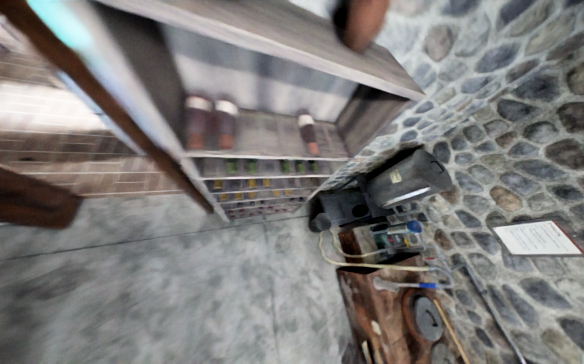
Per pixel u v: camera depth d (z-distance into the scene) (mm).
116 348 1082
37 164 1382
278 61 588
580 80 843
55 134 1532
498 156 1137
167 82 453
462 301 1378
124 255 1308
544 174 962
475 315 1300
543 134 956
